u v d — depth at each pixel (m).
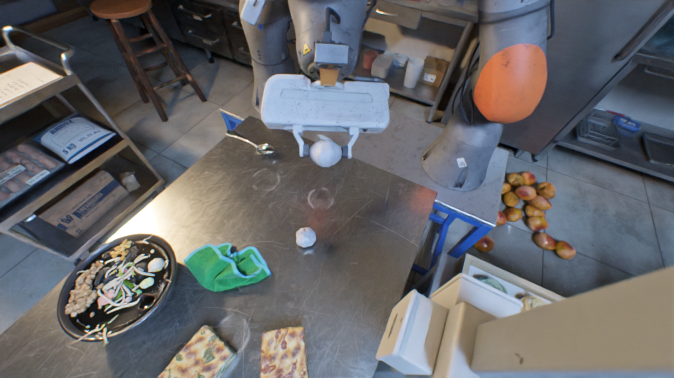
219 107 2.283
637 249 1.615
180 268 0.611
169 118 2.178
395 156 1.017
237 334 0.536
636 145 1.822
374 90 0.411
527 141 1.812
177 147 1.988
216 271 0.588
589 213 1.760
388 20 1.794
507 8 0.534
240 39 2.049
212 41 2.148
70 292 0.502
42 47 2.765
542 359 0.163
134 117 2.170
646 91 1.884
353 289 0.596
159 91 2.388
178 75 2.343
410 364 0.280
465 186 0.913
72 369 0.493
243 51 2.067
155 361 0.505
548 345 0.163
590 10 1.230
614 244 1.630
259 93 1.105
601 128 1.894
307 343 0.531
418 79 2.205
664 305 0.112
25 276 1.402
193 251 0.622
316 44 0.314
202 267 0.597
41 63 1.105
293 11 0.406
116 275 0.524
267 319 0.554
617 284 0.137
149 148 1.974
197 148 1.989
